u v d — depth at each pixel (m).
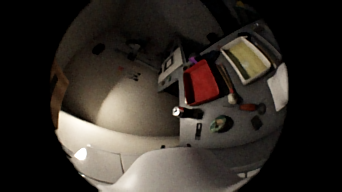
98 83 0.533
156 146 0.338
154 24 1.090
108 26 0.626
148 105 0.904
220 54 0.293
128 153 0.158
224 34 1.016
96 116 0.421
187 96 0.374
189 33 1.274
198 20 0.910
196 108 0.339
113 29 0.821
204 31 1.138
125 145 0.239
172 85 1.393
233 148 0.109
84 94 0.369
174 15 0.882
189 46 1.618
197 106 0.338
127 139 0.364
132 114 0.719
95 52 0.492
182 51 0.866
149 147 0.301
